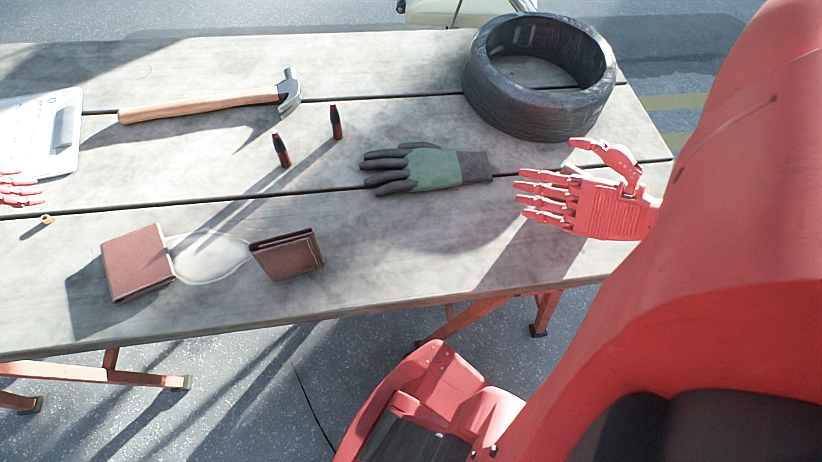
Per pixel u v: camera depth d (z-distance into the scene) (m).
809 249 0.052
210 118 0.742
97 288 0.564
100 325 0.539
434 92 0.822
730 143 0.081
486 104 0.765
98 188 0.648
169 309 0.556
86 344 0.528
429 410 0.766
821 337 0.056
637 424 0.092
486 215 0.676
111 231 0.610
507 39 0.857
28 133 0.688
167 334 0.544
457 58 0.883
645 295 0.078
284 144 0.652
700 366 0.079
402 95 0.814
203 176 0.675
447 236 0.649
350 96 0.798
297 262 0.559
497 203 0.690
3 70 0.765
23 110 0.713
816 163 0.061
